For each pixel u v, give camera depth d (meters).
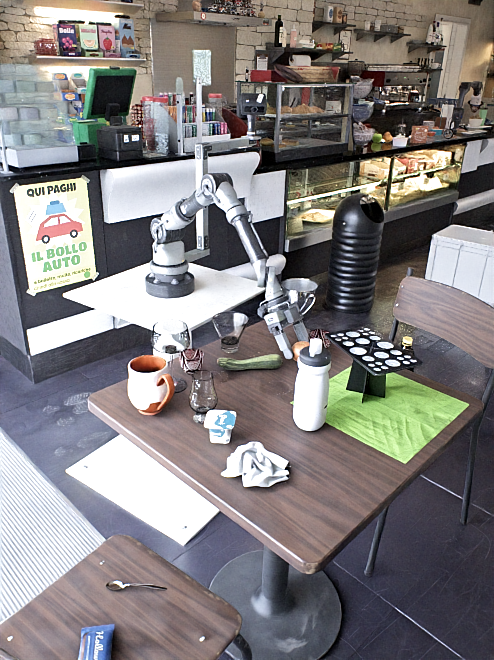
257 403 1.312
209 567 1.785
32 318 2.523
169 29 4.663
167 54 4.728
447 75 9.002
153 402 1.221
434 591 1.725
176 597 1.168
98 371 2.883
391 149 4.033
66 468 2.198
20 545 1.848
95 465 2.199
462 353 3.163
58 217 2.448
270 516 0.987
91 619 1.117
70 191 2.447
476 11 8.577
